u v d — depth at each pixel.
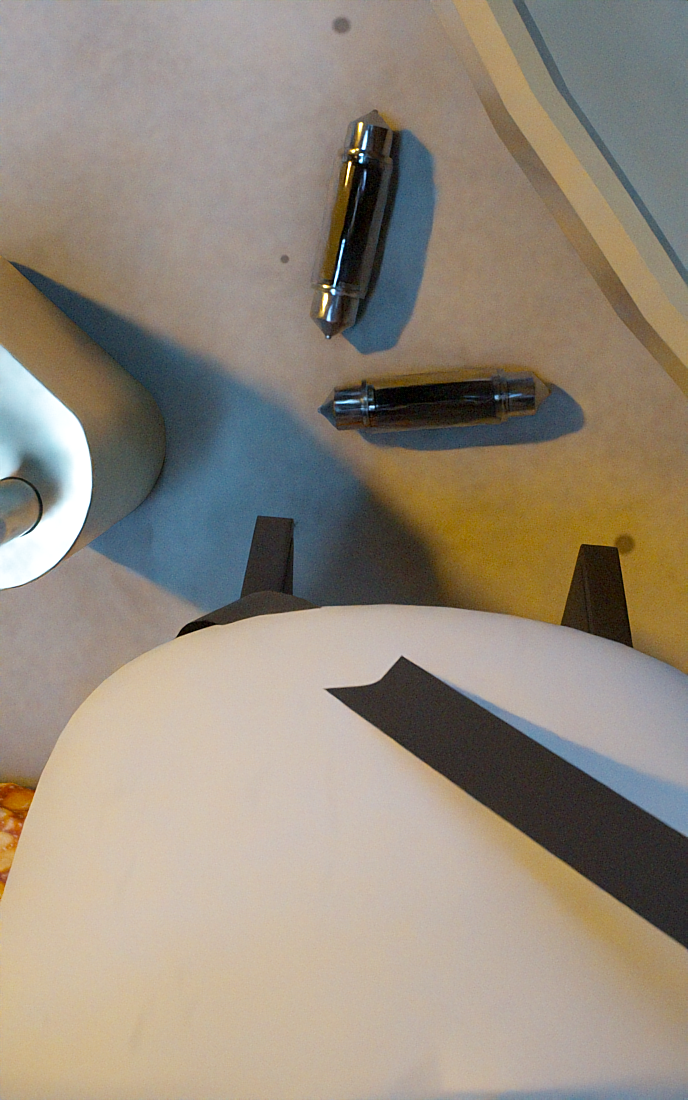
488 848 0.074
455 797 0.077
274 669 0.089
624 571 0.168
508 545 0.169
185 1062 0.063
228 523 0.171
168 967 0.070
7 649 0.179
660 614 0.169
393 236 0.160
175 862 0.076
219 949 0.070
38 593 0.176
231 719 0.086
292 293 0.163
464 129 0.155
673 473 0.164
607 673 0.090
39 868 0.084
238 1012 0.066
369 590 0.172
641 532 0.167
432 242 0.159
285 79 0.156
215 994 0.067
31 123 0.160
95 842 0.082
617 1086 0.062
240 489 0.170
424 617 0.093
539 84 0.074
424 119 0.155
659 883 0.064
